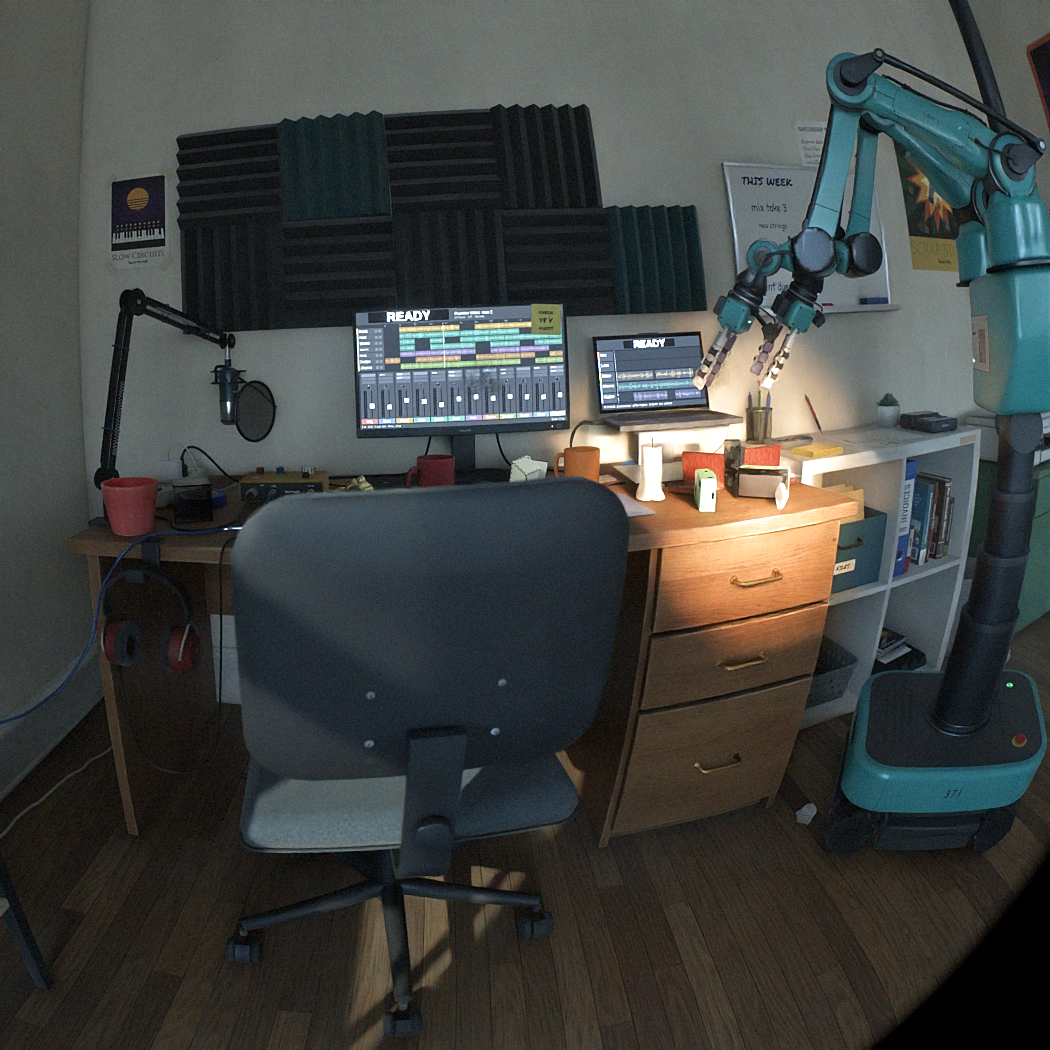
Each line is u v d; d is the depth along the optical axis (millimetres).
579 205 1563
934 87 1299
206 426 1786
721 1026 311
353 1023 556
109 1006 580
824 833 645
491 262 1619
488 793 653
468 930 747
